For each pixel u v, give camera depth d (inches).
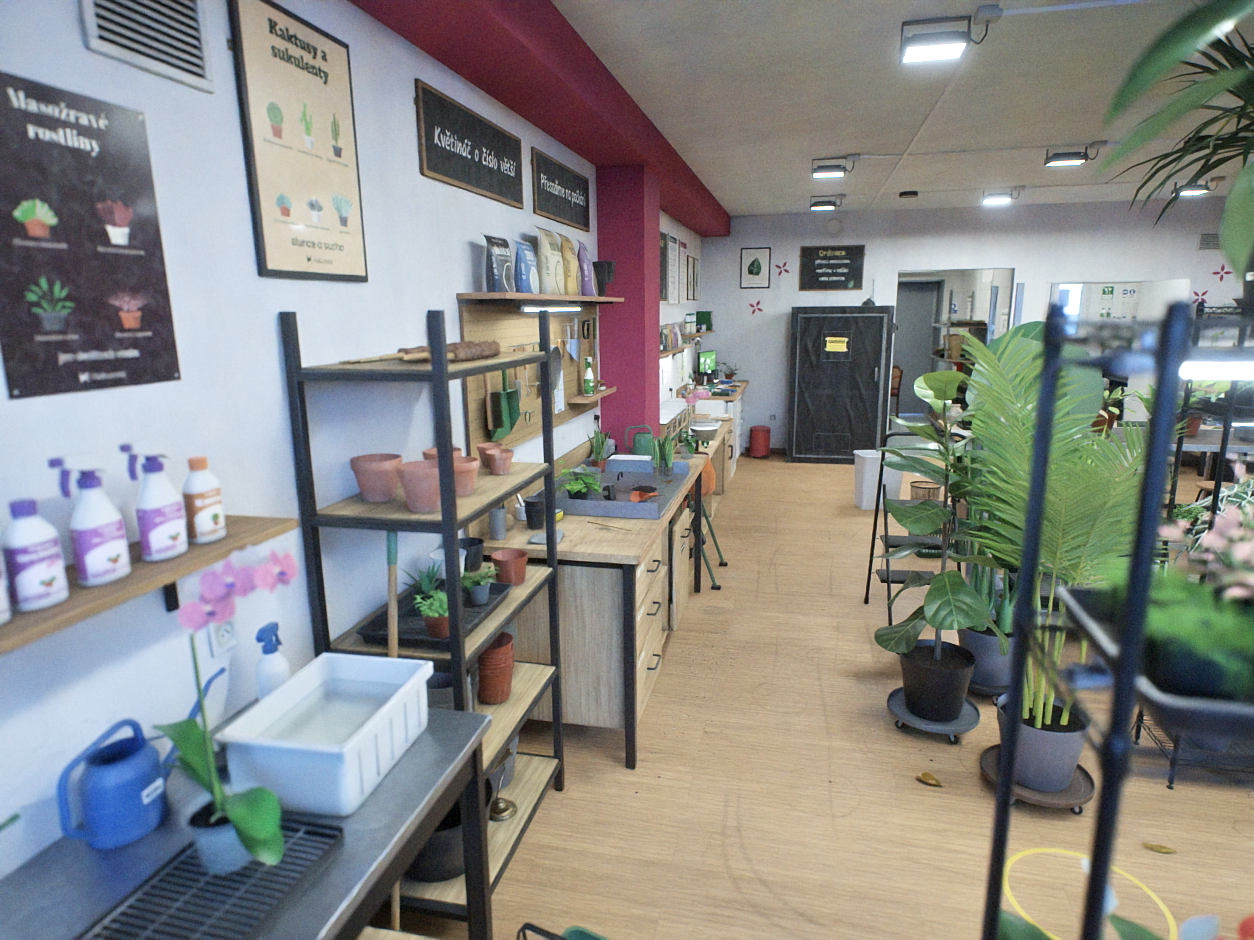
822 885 95.00
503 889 94.89
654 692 142.98
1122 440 150.97
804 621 174.51
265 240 71.02
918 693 126.42
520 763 111.67
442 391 71.44
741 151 210.34
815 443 347.49
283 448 75.59
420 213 100.41
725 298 366.71
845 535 239.66
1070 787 109.11
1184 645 28.33
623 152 164.87
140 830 53.41
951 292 391.36
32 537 44.80
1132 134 31.58
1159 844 101.73
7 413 49.34
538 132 142.44
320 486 81.65
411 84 96.98
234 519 64.76
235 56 67.05
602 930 88.49
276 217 72.37
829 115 171.95
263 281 71.94
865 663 153.71
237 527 62.34
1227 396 108.05
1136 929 43.23
